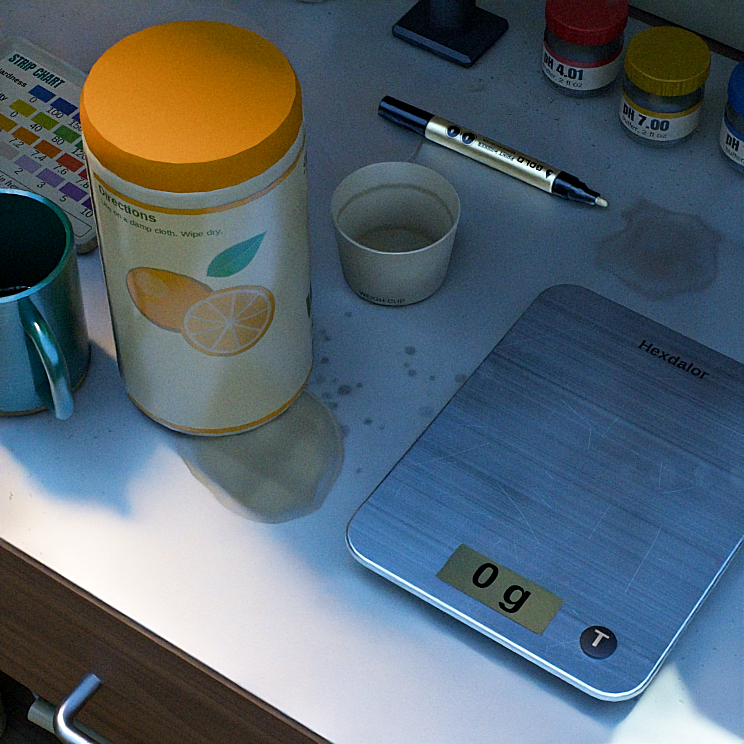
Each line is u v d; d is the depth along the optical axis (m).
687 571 0.930
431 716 0.900
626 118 1.137
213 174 0.857
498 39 1.211
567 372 1.011
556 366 1.014
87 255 1.092
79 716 1.082
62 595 0.965
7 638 1.067
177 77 0.889
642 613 0.915
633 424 0.988
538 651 0.902
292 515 0.975
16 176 1.128
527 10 1.229
